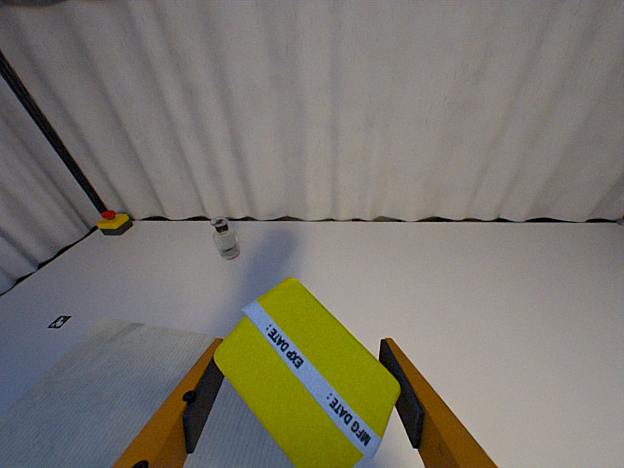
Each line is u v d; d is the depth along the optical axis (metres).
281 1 0.509
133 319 0.533
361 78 0.582
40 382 0.430
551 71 0.543
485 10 0.491
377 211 0.824
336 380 0.074
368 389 0.073
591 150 0.647
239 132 0.677
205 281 0.620
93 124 0.709
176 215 0.884
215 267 0.663
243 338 0.079
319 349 0.077
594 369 0.404
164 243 0.771
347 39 0.530
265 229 0.811
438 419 0.061
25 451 0.350
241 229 0.818
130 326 0.518
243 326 0.081
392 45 0.532
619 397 0.369
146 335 0.498
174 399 0.065
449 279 0.585
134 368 0.442
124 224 0.835
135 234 0.825
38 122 0.683
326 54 0.560
